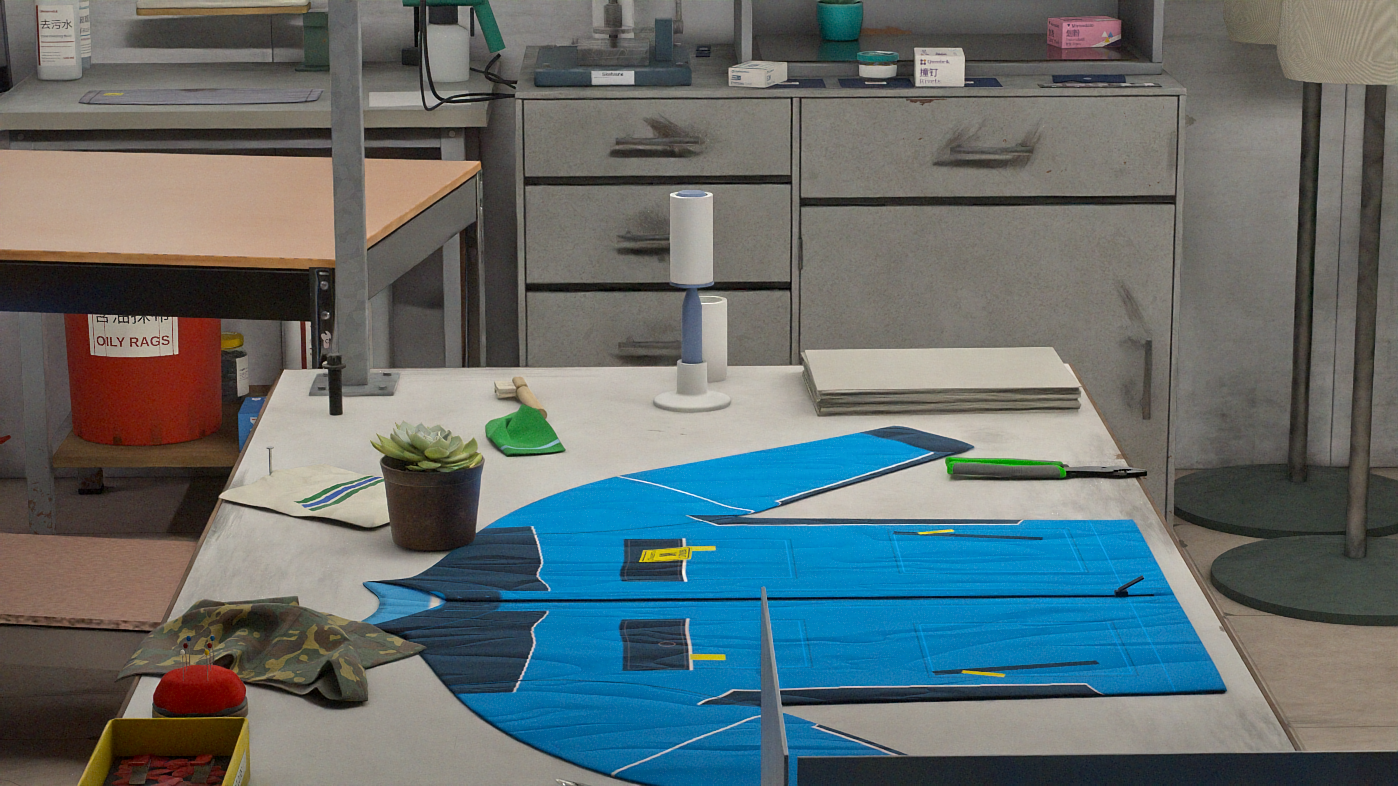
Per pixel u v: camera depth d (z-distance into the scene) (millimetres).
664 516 3309
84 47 5895
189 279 4033
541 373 3958
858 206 5395
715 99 5343
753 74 5364
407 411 3770
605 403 3805
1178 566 3142
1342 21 5221
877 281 5418
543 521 3293
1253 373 6229
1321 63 5246
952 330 5440
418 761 2611
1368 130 5334
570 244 5393
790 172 5373
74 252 4052
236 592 3068
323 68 5880
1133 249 5414
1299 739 4756
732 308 5424
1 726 4830
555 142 5354
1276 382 6234
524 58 5738
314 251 4046
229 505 3371
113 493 6123
